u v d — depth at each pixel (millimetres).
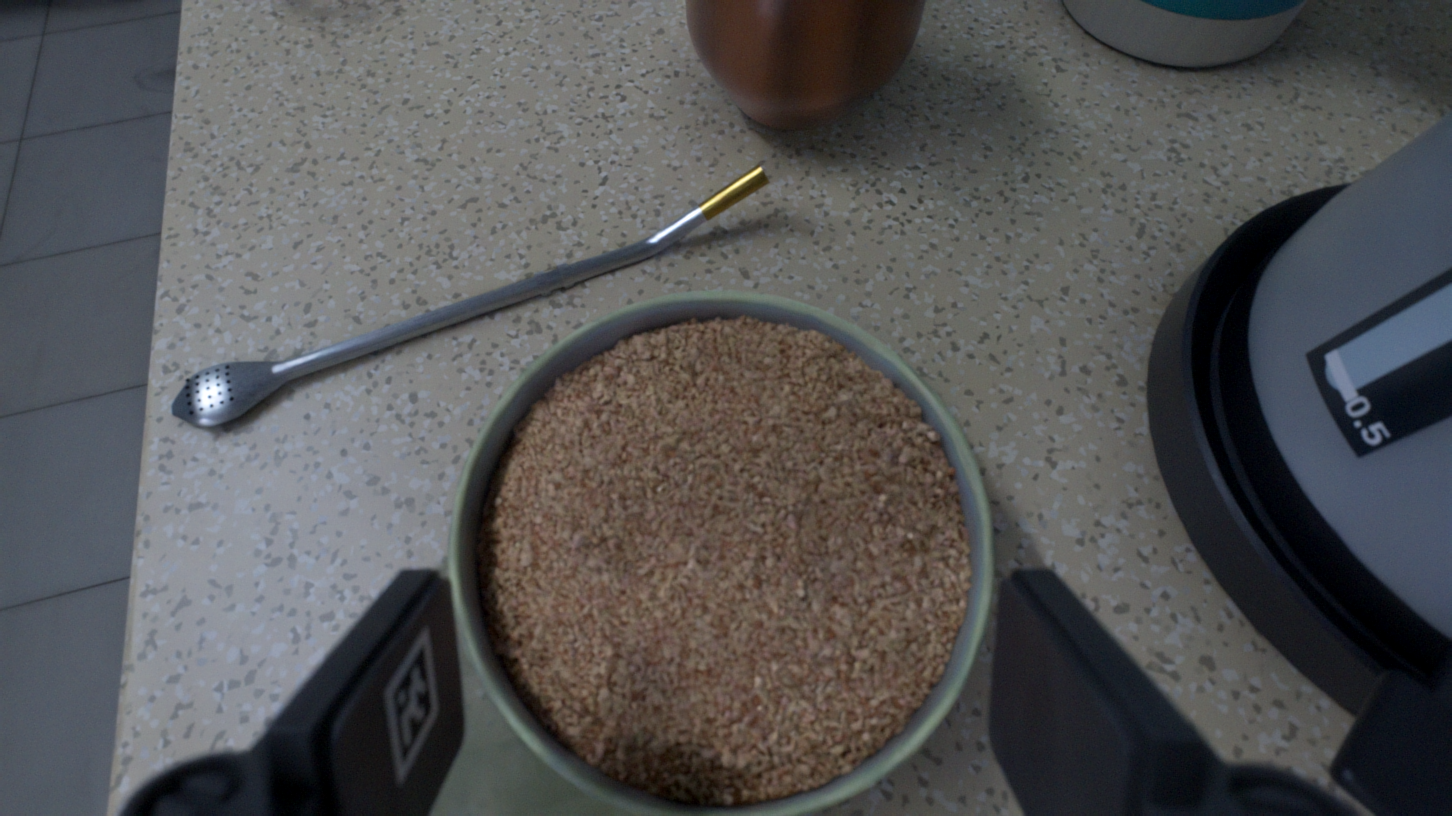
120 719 198
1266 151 284
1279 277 205
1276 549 195
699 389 184
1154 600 207
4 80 1649
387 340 245
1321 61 306
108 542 1155
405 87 308
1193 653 201
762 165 284
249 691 200
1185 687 197
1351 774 152
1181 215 270
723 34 247
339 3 335
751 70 251
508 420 188
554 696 162
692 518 164
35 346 1324
